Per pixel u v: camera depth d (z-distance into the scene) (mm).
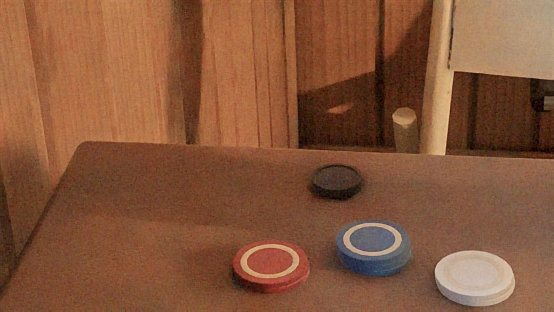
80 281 717
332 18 1955
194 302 697
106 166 814
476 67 1088
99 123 992
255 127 1667
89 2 956
